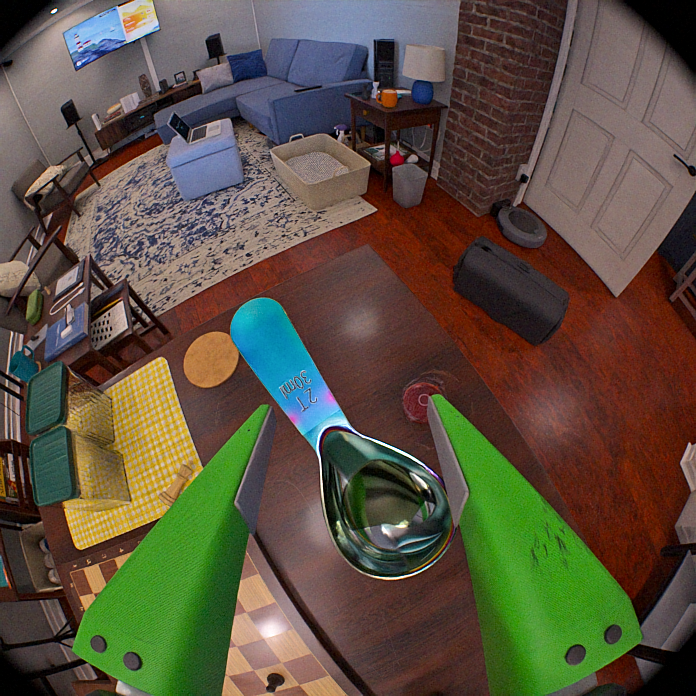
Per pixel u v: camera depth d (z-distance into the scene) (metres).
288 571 0.345
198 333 0.518
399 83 1.595
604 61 0.607
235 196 1.894
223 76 2.298
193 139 1.626
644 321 1.322
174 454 0.421
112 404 0.461
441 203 1.765
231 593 0.061
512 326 1.295
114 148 2.880
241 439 0.100
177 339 0.515
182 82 2.488
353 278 0.552
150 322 1.465
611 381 1.178
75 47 1.249
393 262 1.544
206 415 0.450
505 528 0.057
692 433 0.956
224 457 0.091
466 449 0.086
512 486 0.069
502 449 0.403
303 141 1.879
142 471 0.408
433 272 1.506
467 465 0.080
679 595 0.413
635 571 0.717
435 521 0.108
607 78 0.672
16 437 1.145
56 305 0.864
